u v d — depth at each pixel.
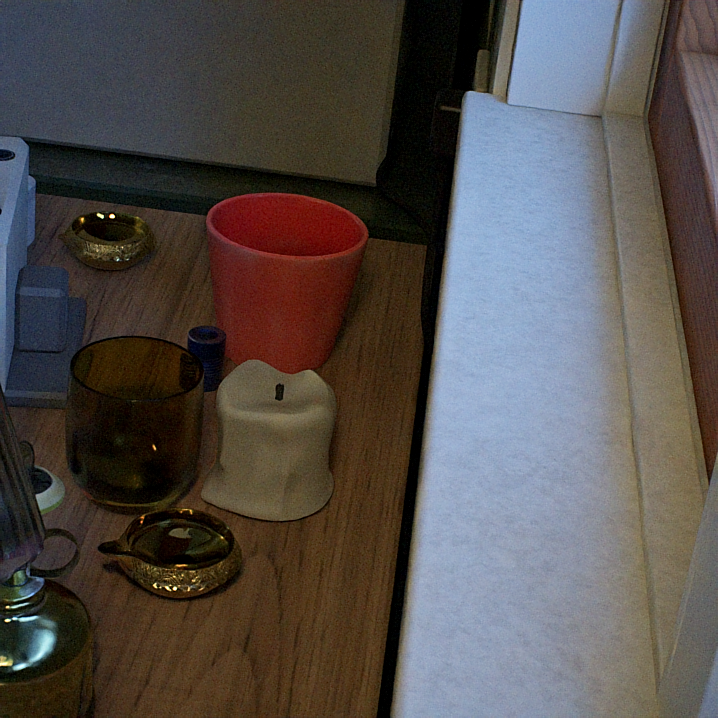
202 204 1.413
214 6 1.393
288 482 0.998
